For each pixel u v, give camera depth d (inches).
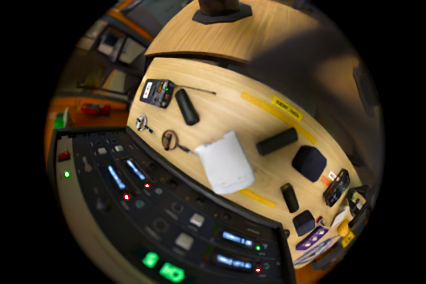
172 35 7.99
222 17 5.95
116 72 58.13
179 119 8.27
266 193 7.16
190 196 6.90
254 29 5.83
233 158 6.62
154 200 4.93
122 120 37.25
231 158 6.65
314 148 4.62
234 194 7.81
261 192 7.26
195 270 2.14
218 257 3.13
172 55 9.34
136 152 7.78
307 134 5.90
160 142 9.02
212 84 7.31
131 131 9.49
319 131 5.55
